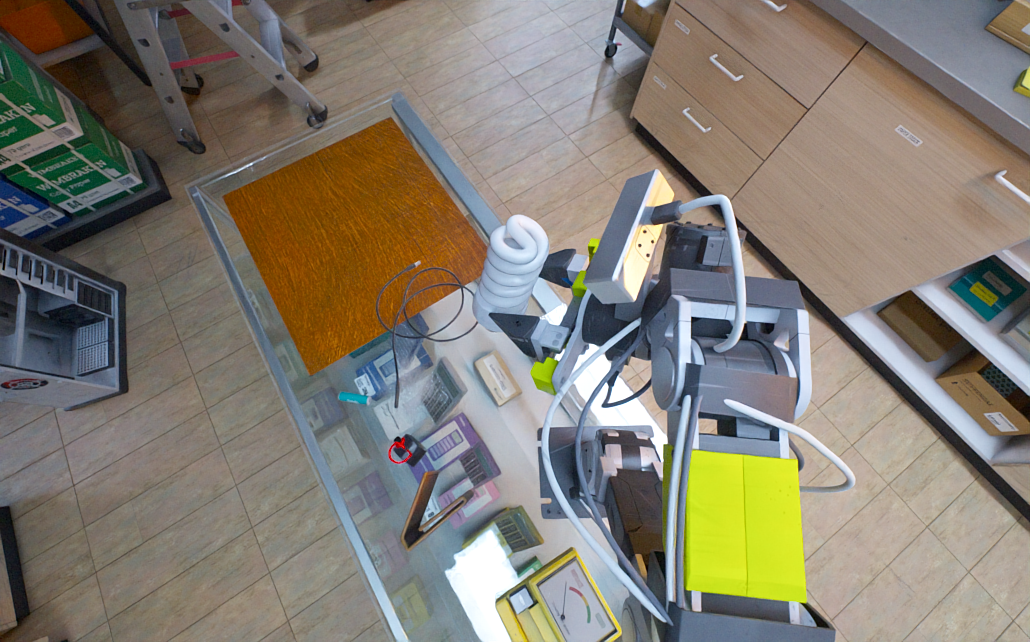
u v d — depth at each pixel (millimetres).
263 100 2131
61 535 1406
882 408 1553
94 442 1516
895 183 1170
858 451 1497
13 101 1357
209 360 1628
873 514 1422
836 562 1370
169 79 1691
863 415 1543
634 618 280
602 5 2395
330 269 710
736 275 211
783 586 218
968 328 1247
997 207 1013
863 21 1028
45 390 1366
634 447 446
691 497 228
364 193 768
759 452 236
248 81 2181
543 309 694
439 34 2309
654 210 245
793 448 261
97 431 1530
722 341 251
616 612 855
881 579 1352
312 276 705
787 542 222
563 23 2339
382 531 1407
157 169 1943
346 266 712
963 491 1449
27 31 1826
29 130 1441
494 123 2070
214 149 2015
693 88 1570
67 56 1911
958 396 1430
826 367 1610
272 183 777
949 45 979
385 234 735
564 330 349
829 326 1672
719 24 1357
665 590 220
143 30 1513
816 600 1331
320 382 1595
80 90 2161
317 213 752
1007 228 1018
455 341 1070
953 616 1314
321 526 1414
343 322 675
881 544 1389
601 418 1542
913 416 1541
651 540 332
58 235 1752
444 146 2018
